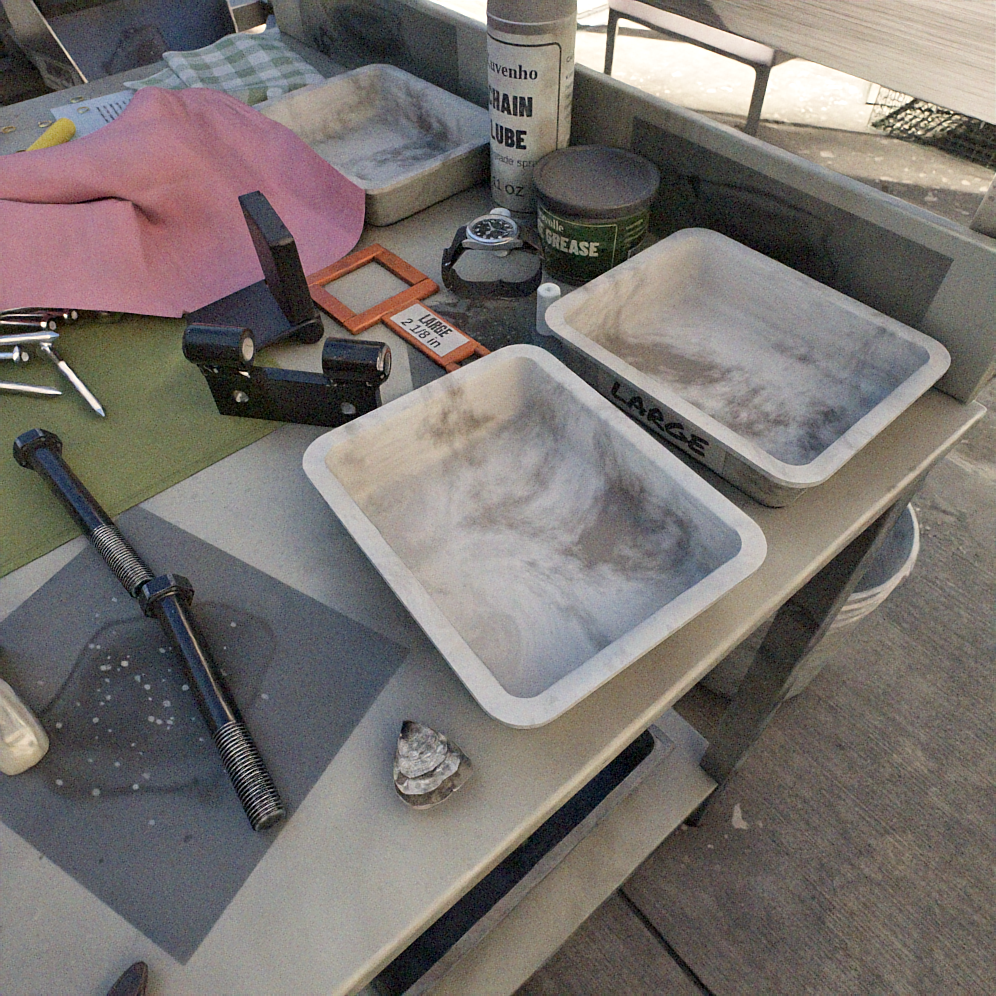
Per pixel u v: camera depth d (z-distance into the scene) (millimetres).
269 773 346
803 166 492
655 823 968
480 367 454
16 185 524
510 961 874
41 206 526
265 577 415
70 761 351
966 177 2356
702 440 437
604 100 590
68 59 1291
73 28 1402
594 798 984
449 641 337
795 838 1132
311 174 629
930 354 454
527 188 607
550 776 342
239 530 436
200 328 449
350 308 568
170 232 591
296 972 296
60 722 363
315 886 315
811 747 1219
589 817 888
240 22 1618
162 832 330
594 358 458
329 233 625
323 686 373
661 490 407
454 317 559
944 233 444
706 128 532
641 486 420
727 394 495
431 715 362
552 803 336
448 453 464
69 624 398
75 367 529
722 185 546
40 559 425
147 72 857
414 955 875
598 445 437
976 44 381
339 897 312
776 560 415
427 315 550
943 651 1323
